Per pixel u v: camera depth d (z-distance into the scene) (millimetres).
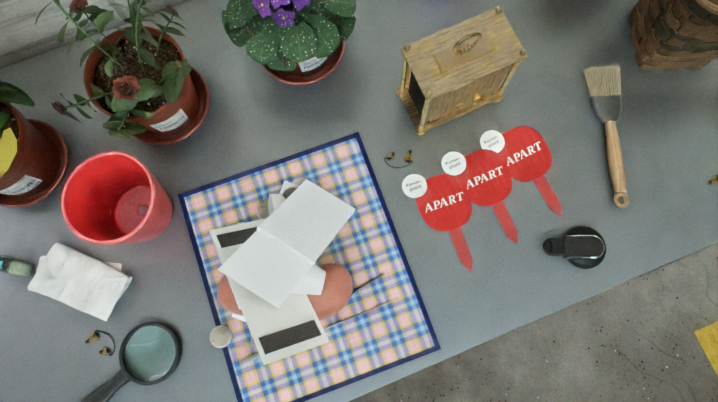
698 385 1470
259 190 675
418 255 658
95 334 635
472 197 673
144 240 636
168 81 580
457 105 654
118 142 695
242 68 718
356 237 661
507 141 691
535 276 651
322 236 597
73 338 638
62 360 632
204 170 685
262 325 543
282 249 570
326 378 623
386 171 683
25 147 592
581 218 668
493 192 674
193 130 675
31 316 644
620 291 1530
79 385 626
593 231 649
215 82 713
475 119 699
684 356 1488
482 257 657
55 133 679
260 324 543
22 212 674
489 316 641
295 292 570
